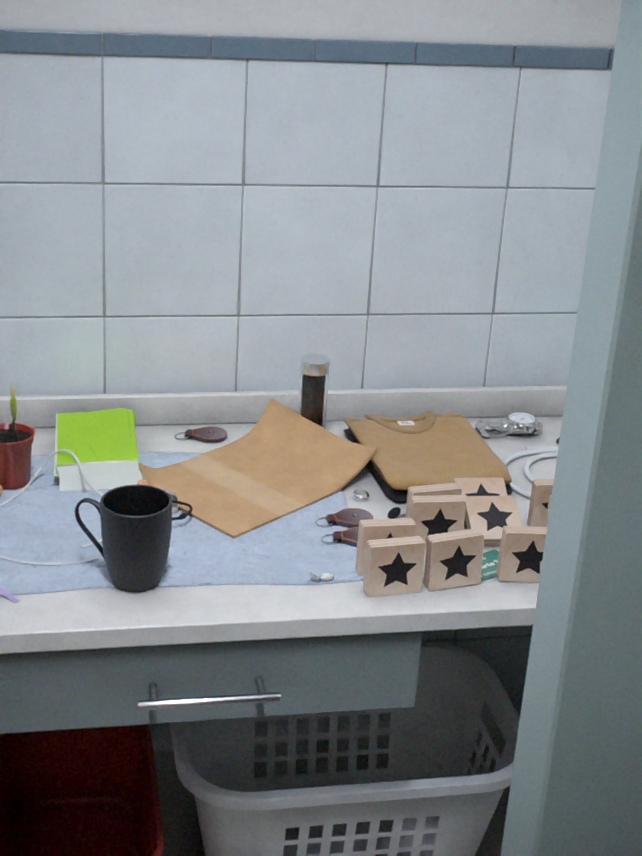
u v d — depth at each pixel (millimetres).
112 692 1611
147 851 1984
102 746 2163
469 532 1673
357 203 2034
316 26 1918
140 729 2138
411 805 1919
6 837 2003
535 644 734
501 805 2237
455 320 2142
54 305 2013
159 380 2092
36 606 1595
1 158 1911
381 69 1958
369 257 2073
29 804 2161
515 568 1700
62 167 1932
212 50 1899
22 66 1866
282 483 1916
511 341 2176
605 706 722
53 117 1901
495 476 1901
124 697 1617
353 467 1937
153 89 1911
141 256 2007
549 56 1991
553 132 2045
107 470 1867
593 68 2012
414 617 1632
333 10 1913
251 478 1925
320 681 1660
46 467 1929
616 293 624
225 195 1992
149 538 1593
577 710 718
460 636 2395
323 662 1649
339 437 1998
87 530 1650
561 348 2197
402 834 1951
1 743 2086
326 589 1667
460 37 1962
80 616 1580
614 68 613
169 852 2091
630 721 731
